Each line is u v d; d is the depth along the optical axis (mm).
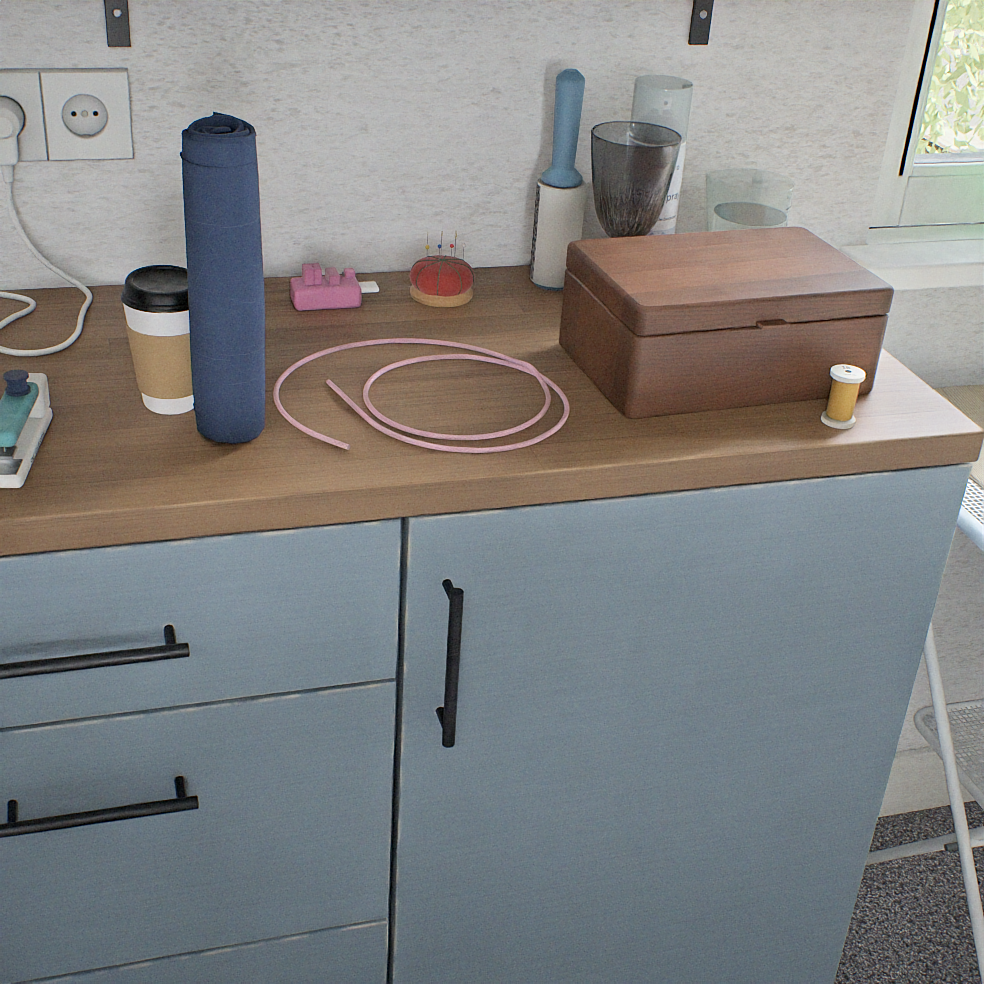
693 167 1462
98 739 1083
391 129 1351
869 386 1217
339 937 1268
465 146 1381
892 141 1565
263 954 1252
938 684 1526
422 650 1128
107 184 1302
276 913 1231
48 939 1172
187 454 1058
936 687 1526
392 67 1322
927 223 1634
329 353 1230
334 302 1309
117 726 1082
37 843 1117
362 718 1146
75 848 1131
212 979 1250
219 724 1108
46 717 1059
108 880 1157
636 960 1405
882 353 1304
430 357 1227
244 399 1046
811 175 1507
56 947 1179
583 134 1409
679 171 1358
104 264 1339
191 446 1069
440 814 1226
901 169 1587
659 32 1378
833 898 1444
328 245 1393
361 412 1126
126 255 1341
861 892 1937
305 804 1176
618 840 1308
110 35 1230
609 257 1196
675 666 1216
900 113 1550
